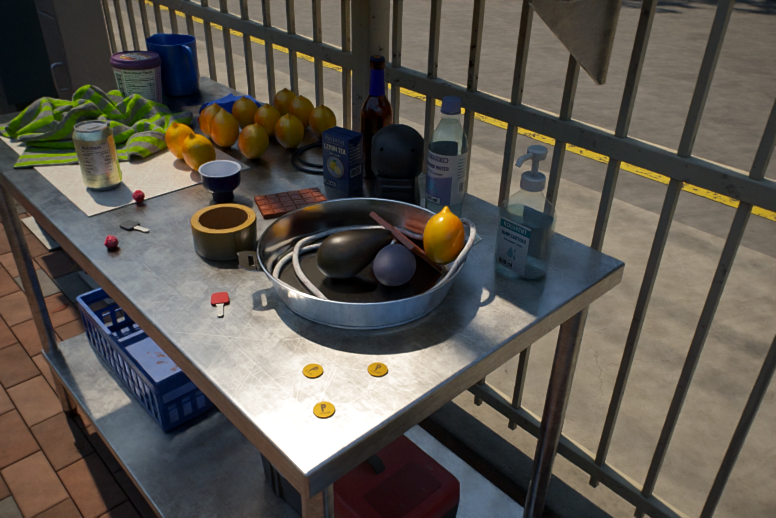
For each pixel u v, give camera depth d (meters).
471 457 1.538
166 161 1.305
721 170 0.942
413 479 1.217
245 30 1.730
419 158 1.094
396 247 0.913
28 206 1.170
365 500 1.177
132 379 1.597
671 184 1.008
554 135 1.127
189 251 1.016
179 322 0.862
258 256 0.899
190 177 1.243
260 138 1.283
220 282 0.944
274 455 0.696
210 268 0.976
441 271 0.970
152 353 1.778
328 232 1.048
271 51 1.702
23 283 1.653
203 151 1.223
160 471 1.445
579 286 0.956
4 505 1.646
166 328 0.850
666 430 1.174
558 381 1.127
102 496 1.673
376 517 1.148
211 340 0.831
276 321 0.868
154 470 1.447
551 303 0.917
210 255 0.991
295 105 1.432
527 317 0.888
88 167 1.150
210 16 1.837
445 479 1.221
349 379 0.775
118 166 1.185
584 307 0.974
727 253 0.980
